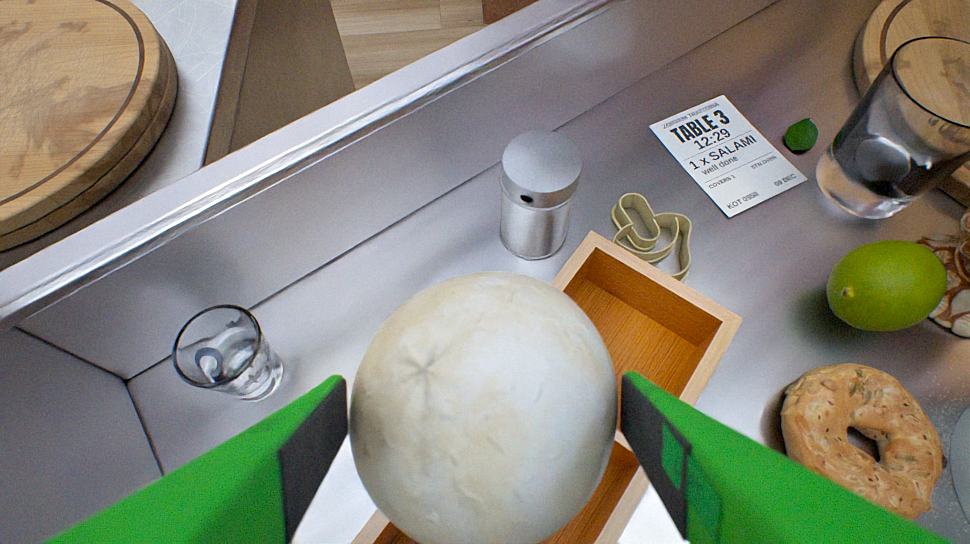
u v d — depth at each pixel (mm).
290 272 372
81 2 537
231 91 552
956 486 308
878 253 323
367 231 392
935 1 493
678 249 391
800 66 479
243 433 116
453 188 421
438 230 403
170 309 326
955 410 331
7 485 199
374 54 1741
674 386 335
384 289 380
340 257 394
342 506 313
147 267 291
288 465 112
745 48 492
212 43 555
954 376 342
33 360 265
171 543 75
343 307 374
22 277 259
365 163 336
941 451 302
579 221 404
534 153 329
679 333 349
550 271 384
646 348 348
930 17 482
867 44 466
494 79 352
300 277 384
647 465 135
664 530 303
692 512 108
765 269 382
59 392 270
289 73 757
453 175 406
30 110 465
